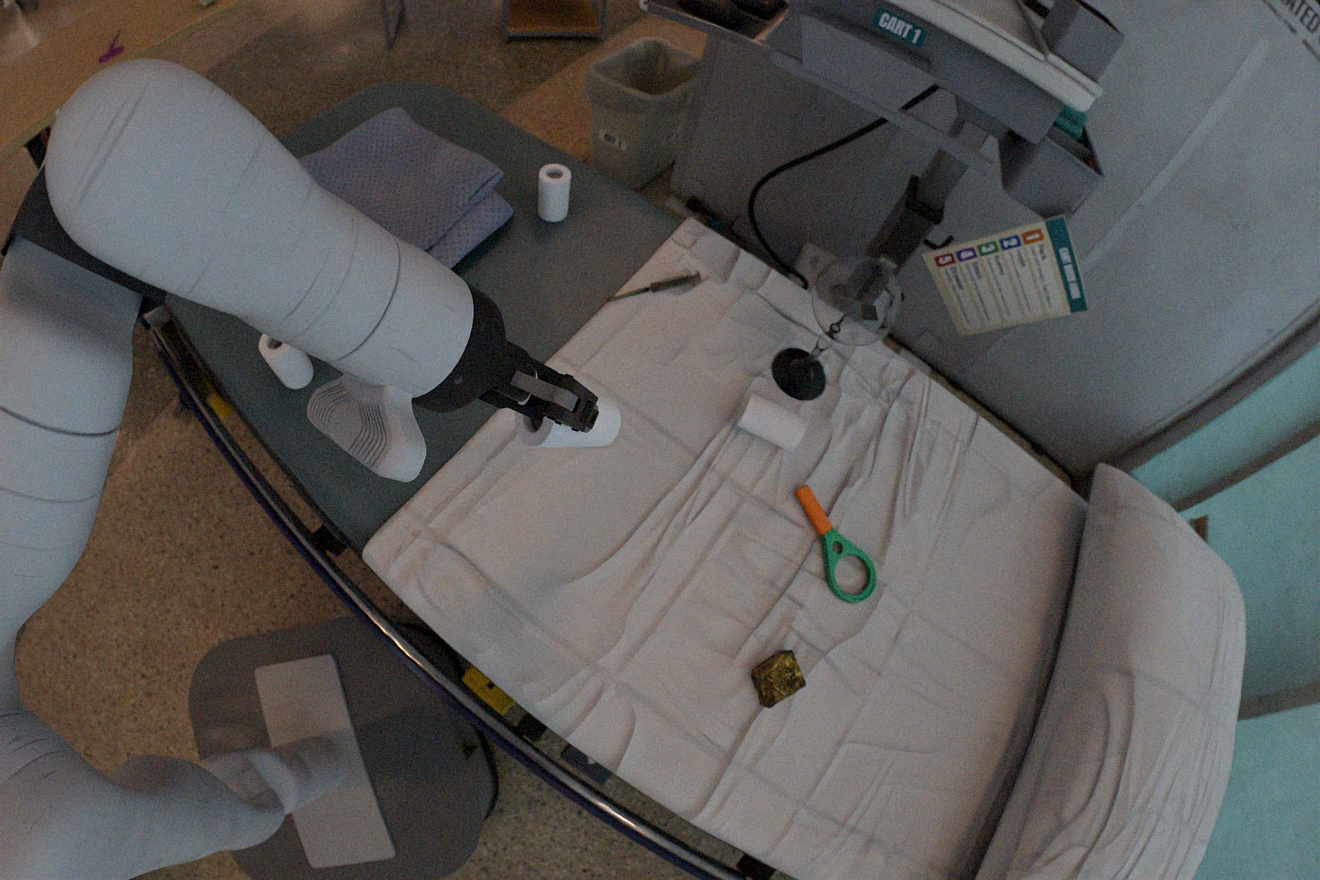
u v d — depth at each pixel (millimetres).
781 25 755
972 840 363
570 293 723
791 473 611
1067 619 488
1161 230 829
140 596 933
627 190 847
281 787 455
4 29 2713
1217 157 639
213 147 140
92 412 134
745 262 781
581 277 739
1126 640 380
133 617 901
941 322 1452
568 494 573
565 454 598
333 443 573
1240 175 611
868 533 576
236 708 647
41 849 78
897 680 480
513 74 2161
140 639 878
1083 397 1223
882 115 655
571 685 463
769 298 751
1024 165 690
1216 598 377
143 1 782
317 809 578
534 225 783
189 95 128
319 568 607
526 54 2268
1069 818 281
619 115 1588
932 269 903
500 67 2187
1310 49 346
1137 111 739
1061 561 562
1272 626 407
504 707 756
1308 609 339
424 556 518
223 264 160
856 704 466
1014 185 722
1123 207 878
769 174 1048
